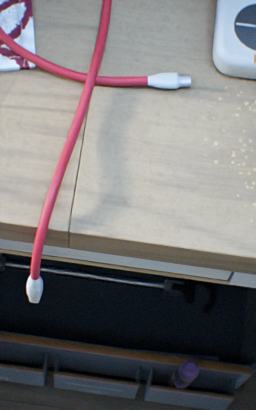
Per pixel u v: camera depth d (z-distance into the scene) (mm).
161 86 811
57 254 920
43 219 766
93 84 804
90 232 775
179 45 834
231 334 1619
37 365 1561
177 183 792
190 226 781
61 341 1418
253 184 795
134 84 812
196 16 844
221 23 814
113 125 806
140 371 1473
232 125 811
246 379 1504
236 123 812
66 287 1633
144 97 816
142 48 831
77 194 785
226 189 793
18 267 1625
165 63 827
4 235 800
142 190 789
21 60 816
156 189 790
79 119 793
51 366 1566
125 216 781
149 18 841
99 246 795
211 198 789
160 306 1629
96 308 1623
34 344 1418
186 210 785
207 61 830
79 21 837
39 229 769
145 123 808
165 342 1610
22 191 784
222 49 805
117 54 828
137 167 795
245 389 1603
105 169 793
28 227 777
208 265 803
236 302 1638
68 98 813
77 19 837
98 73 821
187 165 798
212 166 799
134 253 800
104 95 815
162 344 1609
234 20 814
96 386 1503
